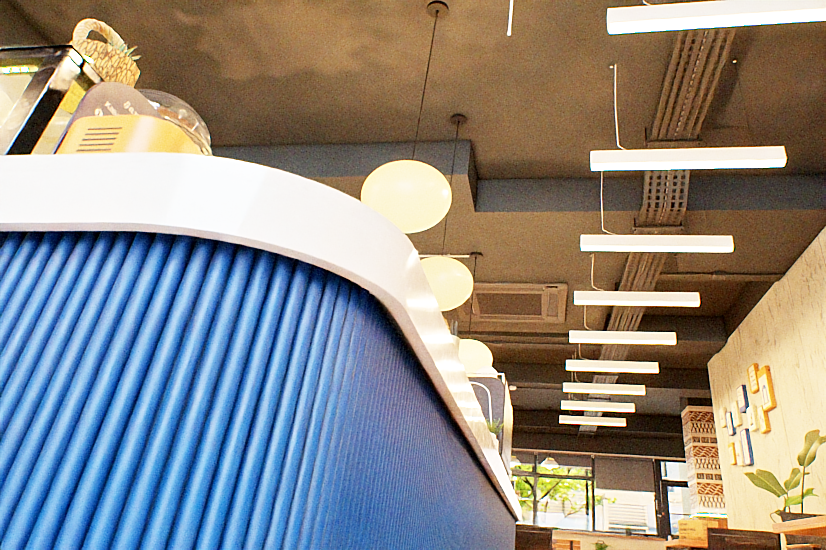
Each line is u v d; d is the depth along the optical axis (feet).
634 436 36.269
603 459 36.261
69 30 11.152
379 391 2.812
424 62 11.176
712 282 18.600
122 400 1.904
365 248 2.409
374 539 2.752
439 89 11.797
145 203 2.133
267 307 2.203
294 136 13.543
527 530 22.265
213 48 11.278
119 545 1.714
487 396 10.211
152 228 2.123
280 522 1.967
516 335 21.653
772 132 12.165
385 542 2.941
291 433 2.109
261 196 2.225
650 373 26.660
